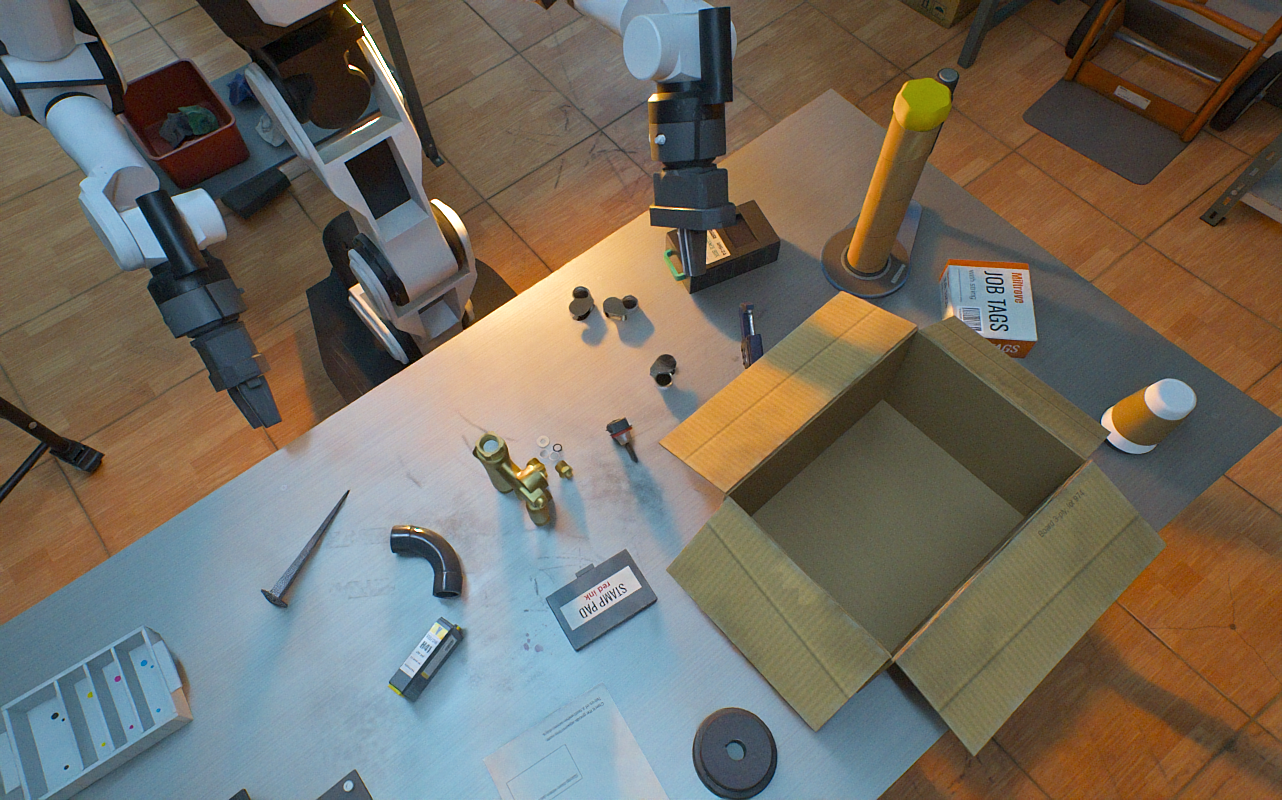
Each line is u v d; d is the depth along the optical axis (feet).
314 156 4.241
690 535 3.468
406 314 5.246
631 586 3.332
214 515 3.584
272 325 7.352
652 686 3.209
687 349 3.870
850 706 3.157
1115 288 7.225
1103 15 7.644
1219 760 5.616
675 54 3.136
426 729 3.171
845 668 2.747
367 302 6.227
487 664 3.267
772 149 4.393
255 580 3.451
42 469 6.809
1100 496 2.927
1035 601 2.802
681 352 3.864
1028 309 3.727
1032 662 2.758
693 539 2.994
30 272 7.682
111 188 3.477
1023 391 3.178
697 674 3.223
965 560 3.375
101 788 3.135
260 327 7.346
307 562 3.477
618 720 3.157
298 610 3.389
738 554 2.918
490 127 8.316
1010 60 8.454
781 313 3.940
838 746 3.098
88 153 3.529
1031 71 8.376
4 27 3.377
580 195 7.897
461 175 8.052
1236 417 3.630
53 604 3.442
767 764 2.943
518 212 7.830
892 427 3.644
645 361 3.849
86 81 3.636
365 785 3.095
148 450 6.851
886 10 8.841
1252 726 5.702
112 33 9.036
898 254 4.034
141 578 3.474
